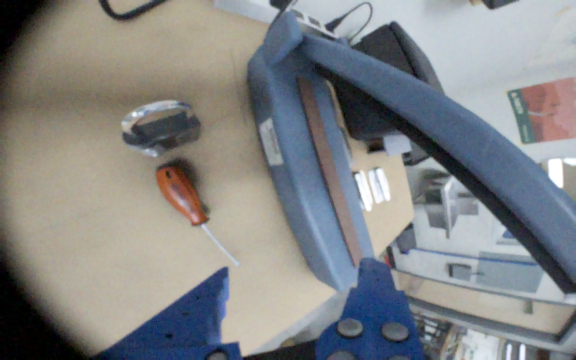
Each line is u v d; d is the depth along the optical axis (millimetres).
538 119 764
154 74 113
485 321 1125
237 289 132
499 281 1014
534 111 768
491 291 1062
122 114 95
